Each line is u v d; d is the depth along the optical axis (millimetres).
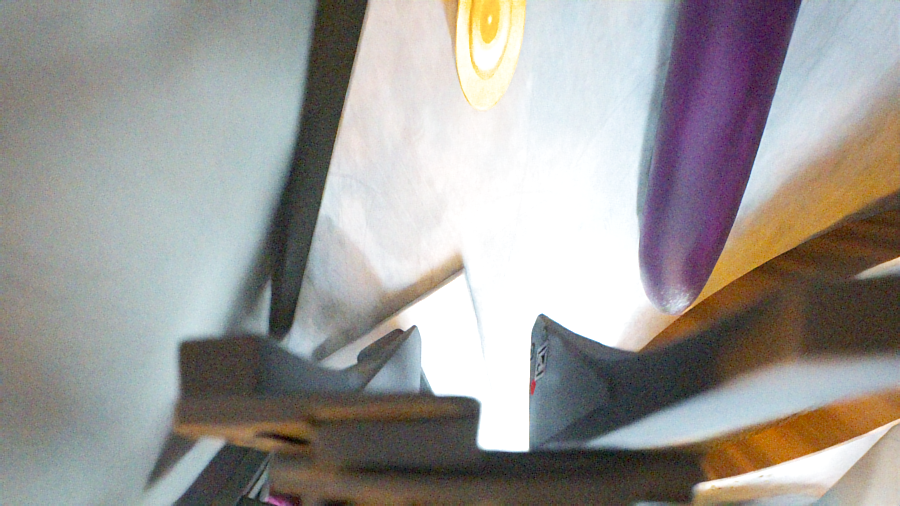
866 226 138
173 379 169
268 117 129
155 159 93
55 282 85
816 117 117
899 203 136
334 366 260
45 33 59
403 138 136
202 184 115
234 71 102
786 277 150
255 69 110
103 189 84
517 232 163
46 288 83
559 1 102
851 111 115
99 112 74
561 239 164
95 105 72
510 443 357
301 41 124
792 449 256
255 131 126
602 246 165
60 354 98
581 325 209
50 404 104
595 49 109
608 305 194
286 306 286
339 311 221
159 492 237
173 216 110
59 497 133
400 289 200
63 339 96
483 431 324
